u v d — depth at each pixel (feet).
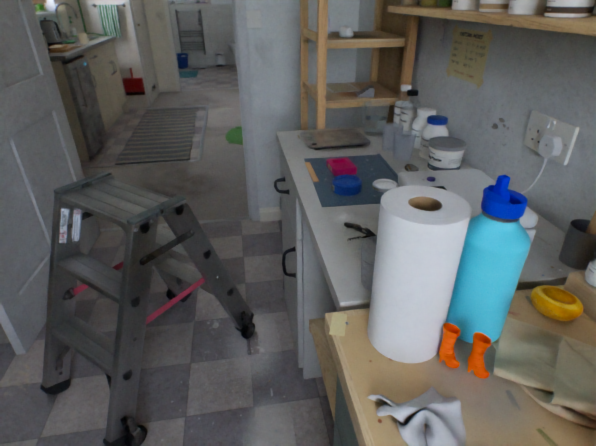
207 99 19.297
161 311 4.613
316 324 4.723
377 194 3.483
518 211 1.696
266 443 4.560
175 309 6.507
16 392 5.174
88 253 7.931
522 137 3.365
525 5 2.682
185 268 5.855
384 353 1.942
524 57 3.261
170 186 10.648
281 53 7.366
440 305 1.754
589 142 2.728
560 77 2.921
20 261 5.760
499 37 3.541
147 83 17.806
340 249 2.755
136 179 11.067
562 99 2.921
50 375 4.962
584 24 2.048
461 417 1.655
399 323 1.807
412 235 1.577
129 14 16.243
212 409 4.940
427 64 4.880
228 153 12.796
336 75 7.715
